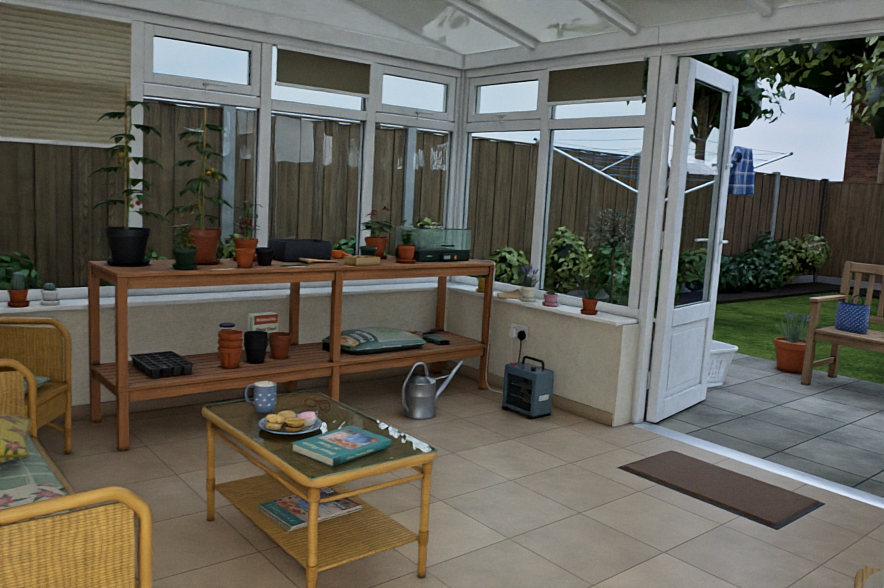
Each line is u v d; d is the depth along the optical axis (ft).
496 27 14.361
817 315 17.324
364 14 15.198
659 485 10.837
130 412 12.739
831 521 9.833
